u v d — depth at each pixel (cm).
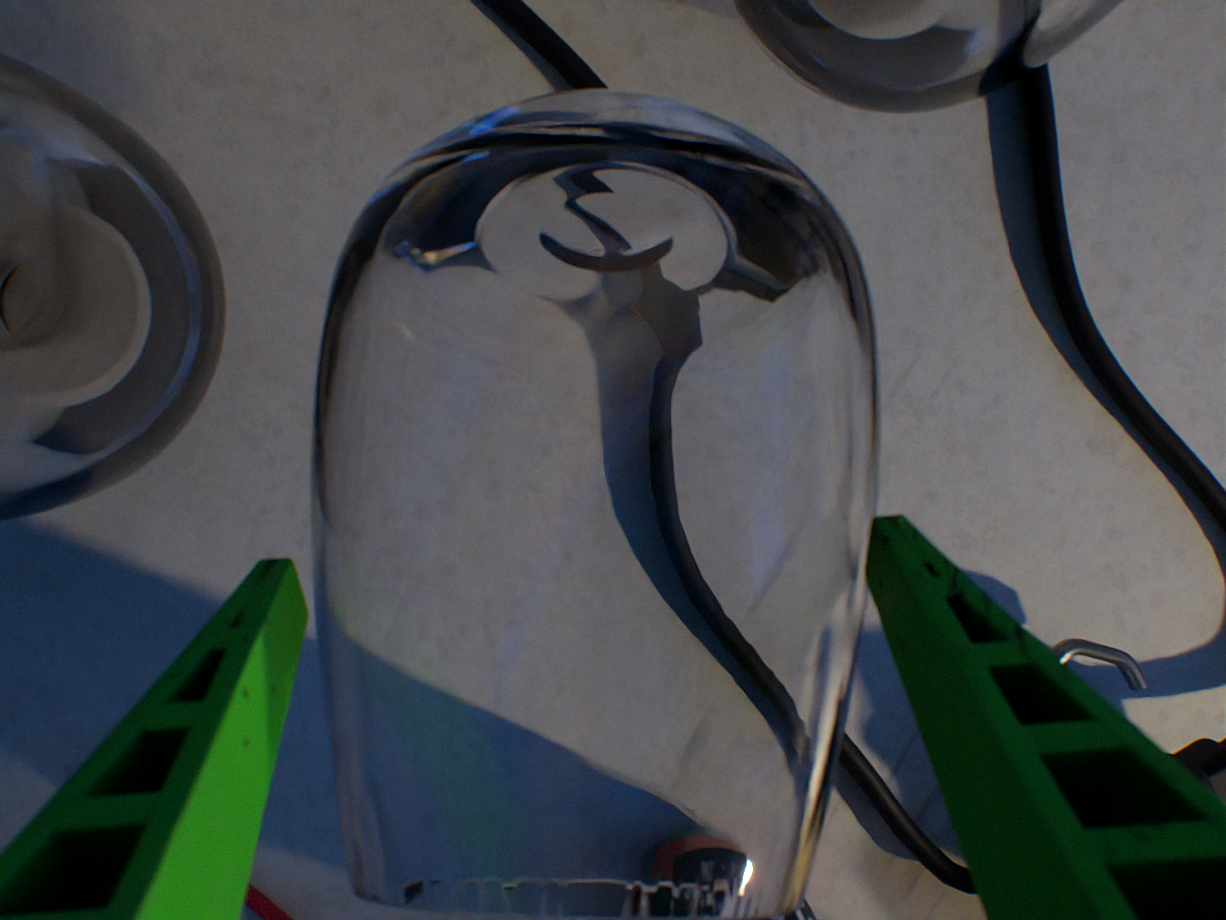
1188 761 24.2
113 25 21.9
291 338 22.8
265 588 11.3
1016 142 24.1
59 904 8.4
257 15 22.1
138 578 23.0
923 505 24.7
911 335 24.2
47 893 8.3
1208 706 25.9
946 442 24.6
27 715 23.0
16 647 22.8
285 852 23.9
